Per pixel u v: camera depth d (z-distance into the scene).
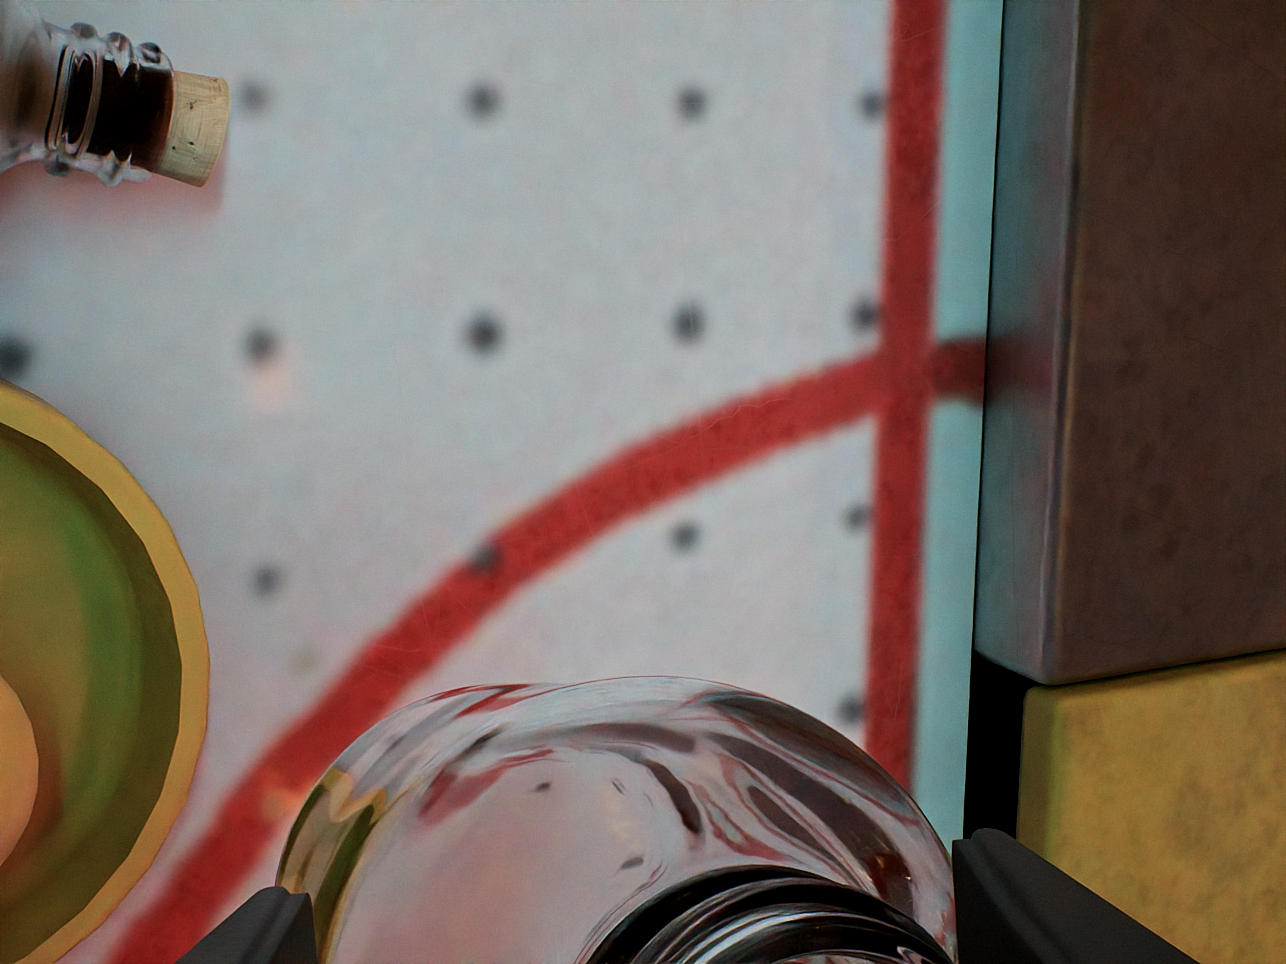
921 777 0.365
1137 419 0.345
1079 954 0.081
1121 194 0.334
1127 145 0.332
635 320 0.318
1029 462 0.346
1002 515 0.354
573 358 0.314
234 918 0.096
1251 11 0.340
